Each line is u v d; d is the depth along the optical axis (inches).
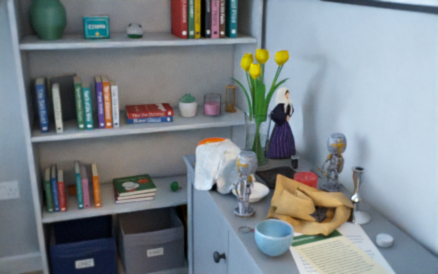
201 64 88.53
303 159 66.04
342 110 58.43
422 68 44.50
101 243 81.88
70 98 80.41
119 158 89.60
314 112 65.30
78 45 70.00
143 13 82.25
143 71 85.58
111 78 84.21
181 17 75.11
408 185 47.91
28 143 72.18
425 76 44.21
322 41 61.52
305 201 47.30
